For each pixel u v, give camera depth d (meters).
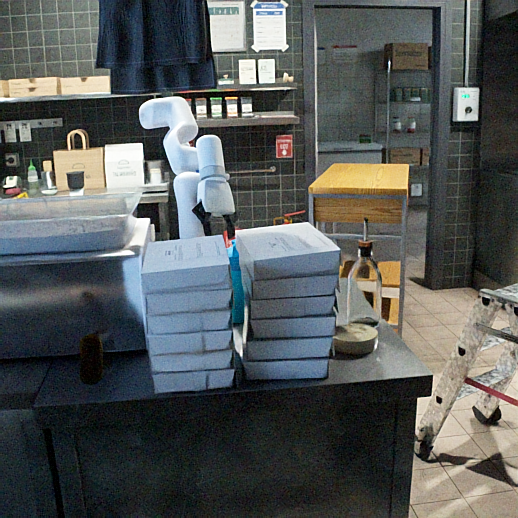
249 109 3.941
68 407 1.174
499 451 2.516
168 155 1.869
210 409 1.209
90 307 1.336
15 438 1.249
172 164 1.846
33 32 3.804
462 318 4.021
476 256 4.535
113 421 1.193
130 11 1.530
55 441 1.214
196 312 1.163
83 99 3.954
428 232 4.576
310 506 1.334
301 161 4.232
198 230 2.042
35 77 3.880
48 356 1.392
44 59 3.857
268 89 3.949
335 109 7.526
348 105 7.530
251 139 4.152
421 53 6.997
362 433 1.298
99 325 1.350
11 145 3.977
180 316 1.167
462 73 4.192
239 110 4.091
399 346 1.390
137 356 1.382
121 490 1.269
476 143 4.340
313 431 1.282
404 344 1.400
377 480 1.336
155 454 1.254
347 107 7.535
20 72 3.861
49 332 1.341
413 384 1.248
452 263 4.569
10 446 1.253
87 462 1.242
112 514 1.282
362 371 1.274
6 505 1.290
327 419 1.278
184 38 1.562
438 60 4.174
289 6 3.945
